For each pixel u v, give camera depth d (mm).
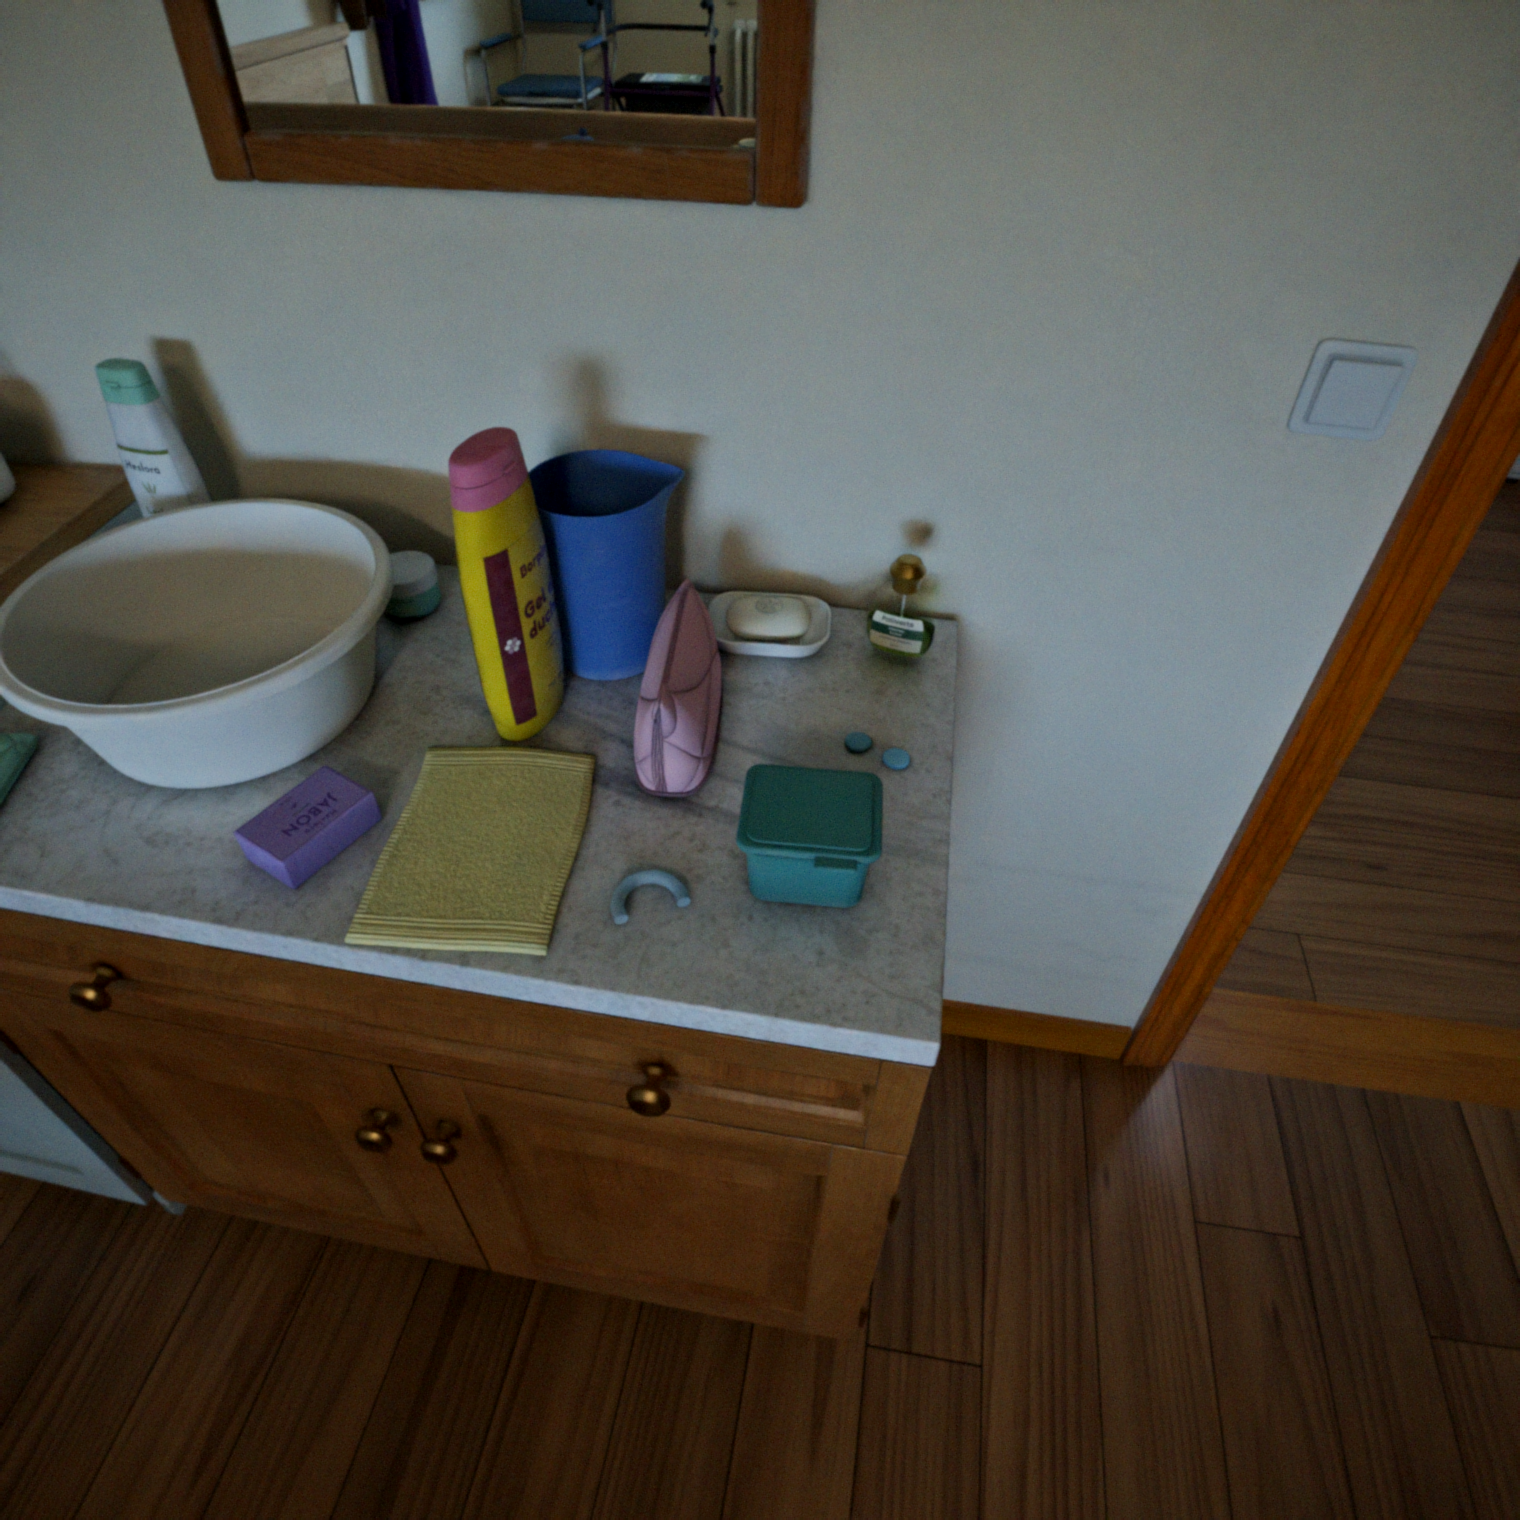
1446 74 658
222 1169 1093
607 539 824
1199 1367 1200
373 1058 823
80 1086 997
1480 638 2348
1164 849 1211
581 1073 780
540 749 859
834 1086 731
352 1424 1141
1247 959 1653
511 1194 988
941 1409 1166
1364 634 946
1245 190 729
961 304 823
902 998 687
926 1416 1160
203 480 986
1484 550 2654
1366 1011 1580
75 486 1044
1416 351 777
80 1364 1176
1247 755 1091
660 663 790
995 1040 1536
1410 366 785
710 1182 877
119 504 1058
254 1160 1052
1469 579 2543
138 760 784
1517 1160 1394
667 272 846
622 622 890
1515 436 801
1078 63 694
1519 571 2579
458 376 946
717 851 784
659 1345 1214
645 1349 1210
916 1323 1237
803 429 923
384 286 896
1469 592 2497
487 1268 1157
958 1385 1185
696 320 871
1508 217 708
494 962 703
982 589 1007
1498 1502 1089
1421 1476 1111
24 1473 1090
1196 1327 1234
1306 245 747
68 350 996
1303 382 812
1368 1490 1101
